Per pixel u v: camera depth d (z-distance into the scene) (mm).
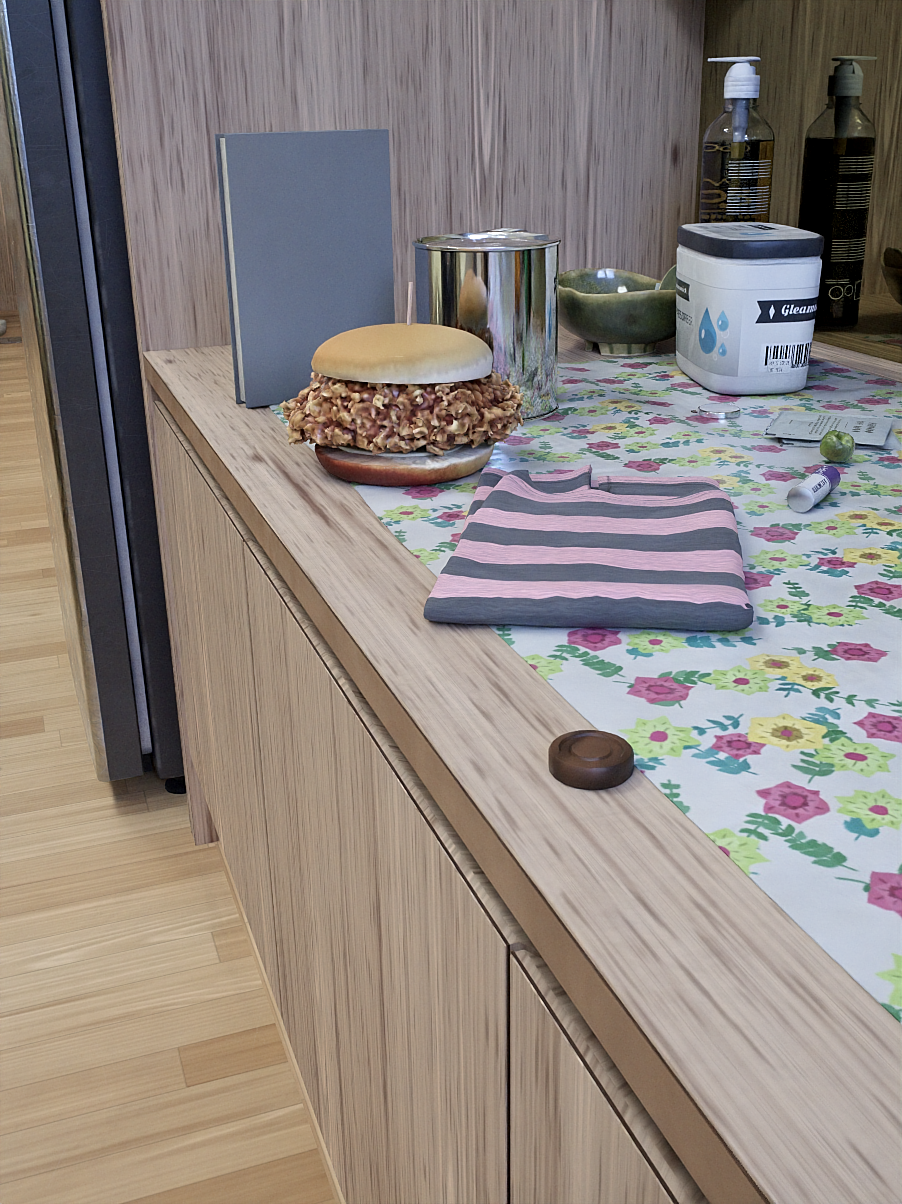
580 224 1260
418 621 534
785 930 330
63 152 1162
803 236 894
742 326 898
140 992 1128
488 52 1172
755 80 1083
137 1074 1032
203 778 1215
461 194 1209
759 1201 254
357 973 633
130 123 1089
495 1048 426
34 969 1161
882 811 382
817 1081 279
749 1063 285
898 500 678
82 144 1181
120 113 1084
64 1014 1102
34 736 1599
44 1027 1087
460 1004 460
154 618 1346
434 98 1170
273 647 734
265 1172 933
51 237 1183
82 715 1505
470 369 705
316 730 646
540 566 561
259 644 781
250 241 881
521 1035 398
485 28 1164
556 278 851
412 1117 561
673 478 711
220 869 1309
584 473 706
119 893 1272
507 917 418
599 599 512
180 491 1064
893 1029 294
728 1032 294
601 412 877
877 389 939
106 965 1165
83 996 1124
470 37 1162
